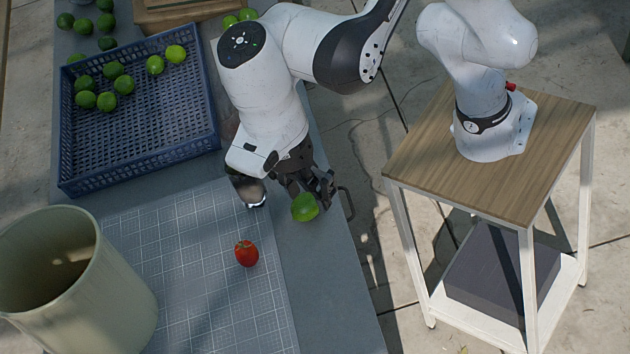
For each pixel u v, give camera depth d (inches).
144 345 65.30
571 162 105.81
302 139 40.58
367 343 60.64
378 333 60.96
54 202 79.60
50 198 80.13
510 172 66.54
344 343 61.13
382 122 119.28
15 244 62.60
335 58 36.45
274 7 39.36
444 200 67.51
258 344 62.88
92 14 100.21
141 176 78.91
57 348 60.58
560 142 67.28
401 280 100.46
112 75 88.41
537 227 100.58
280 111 38.48
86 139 84.72
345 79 37.03
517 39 55.89
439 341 93.79
